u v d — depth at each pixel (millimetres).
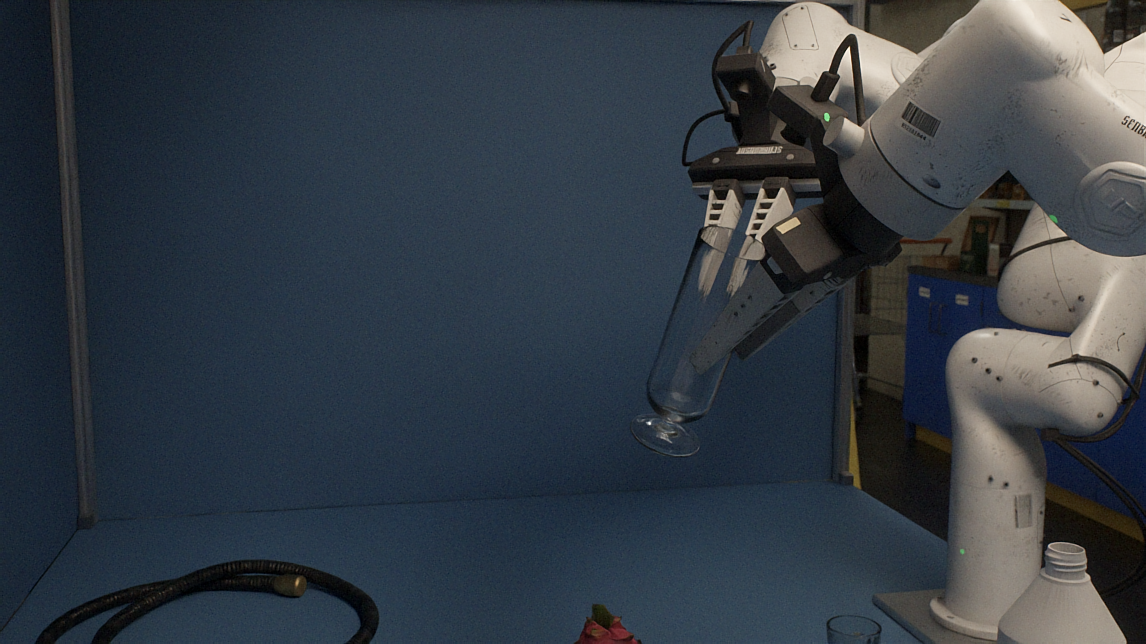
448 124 1612
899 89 619
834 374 1783
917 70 610
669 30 1658
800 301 741
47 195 1437
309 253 1597
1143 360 1115
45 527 1388
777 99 680
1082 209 564
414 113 1601
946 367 1188
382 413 1647
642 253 1694
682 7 1658
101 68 1511
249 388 1605
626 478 1736
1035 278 1151
